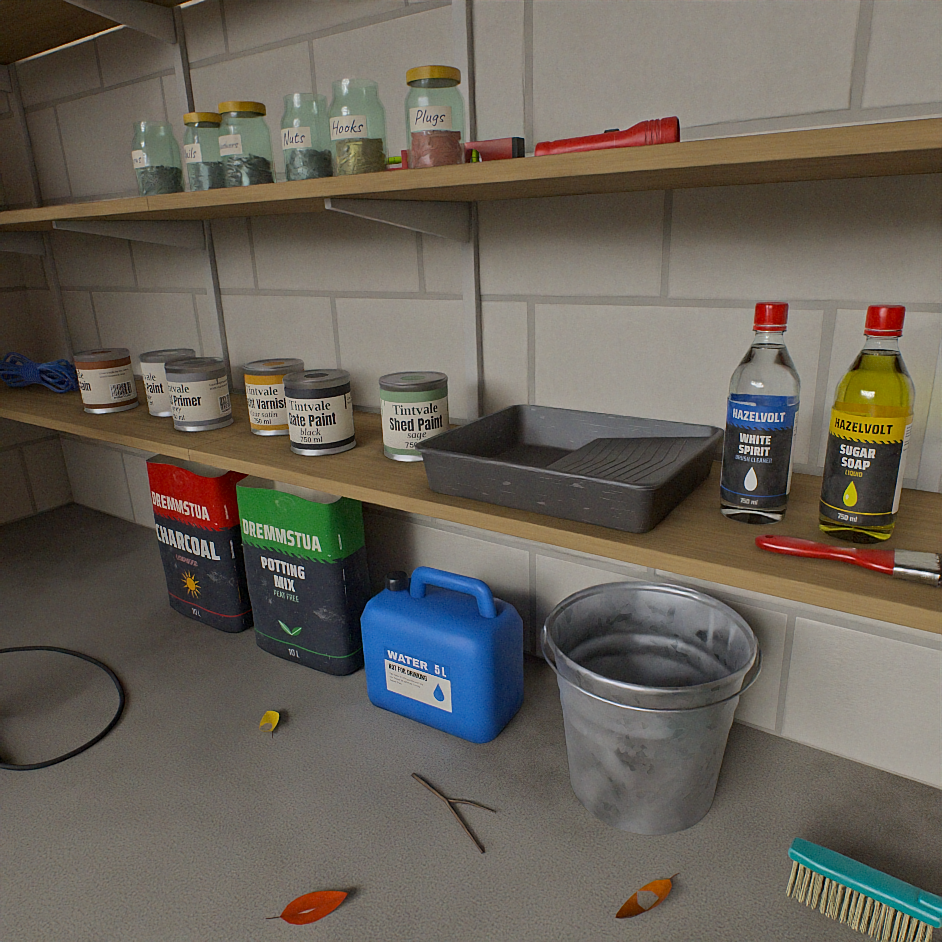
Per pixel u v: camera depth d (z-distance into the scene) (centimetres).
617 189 94.3
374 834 97.7
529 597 134.6
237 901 88.3
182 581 152.6
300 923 85.1
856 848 92.7
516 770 108.6
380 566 155.3
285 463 110.5
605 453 97.8
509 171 73.3
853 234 88.8
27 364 174.4
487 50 108.7
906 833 94.7
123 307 182.6
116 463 206.8
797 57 86.7
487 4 106.7
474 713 111.8
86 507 225.2
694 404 106.2
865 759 106.7
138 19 135.9
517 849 94.6
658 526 82.4
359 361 141.7
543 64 104.5
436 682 113.9
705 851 93.2
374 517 152.0
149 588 170.4
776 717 113.1
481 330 123.6
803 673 108.4
